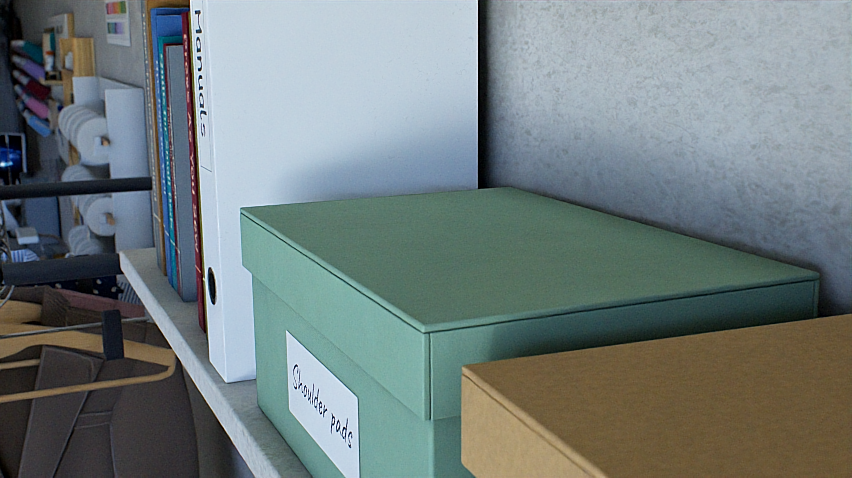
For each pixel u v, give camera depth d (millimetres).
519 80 658
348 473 447
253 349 646
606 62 566
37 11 5309
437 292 387
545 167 638
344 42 634
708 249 458
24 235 3454
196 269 761
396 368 369
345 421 444
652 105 531
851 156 412
